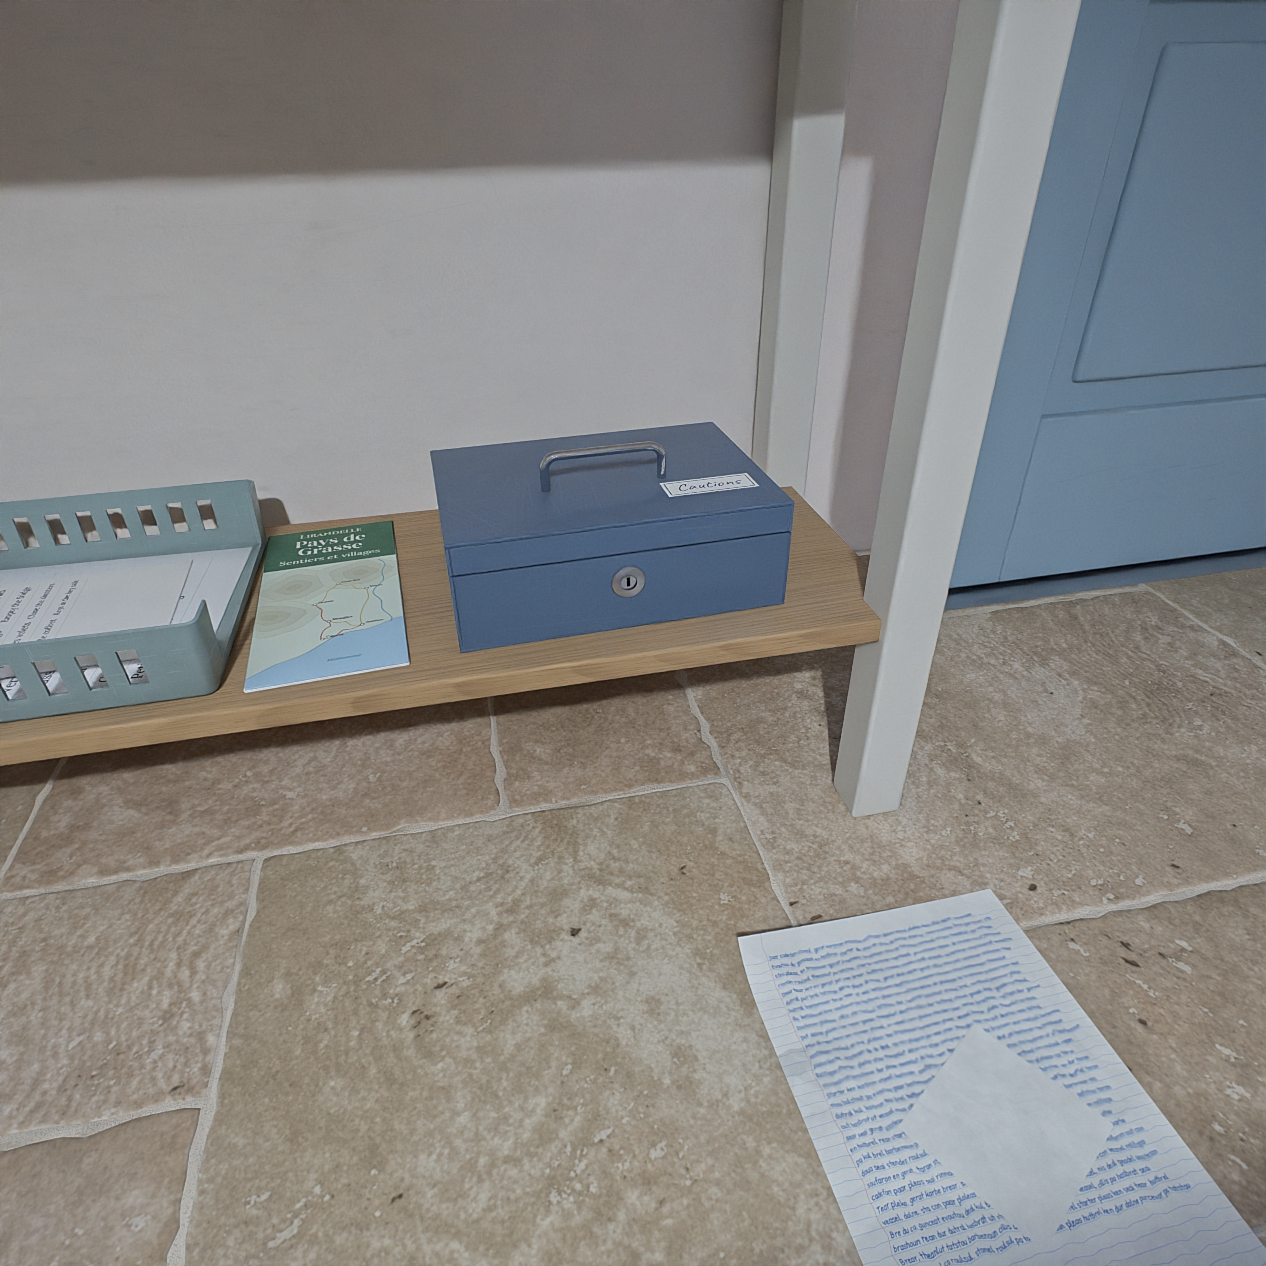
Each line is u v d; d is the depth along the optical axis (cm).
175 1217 47.5
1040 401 91.4
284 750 81.2
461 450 69.2
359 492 80.6
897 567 58.9
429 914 64.7
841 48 63.8
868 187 75.5
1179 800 73.6
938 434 53.5
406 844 70.8
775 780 76.6
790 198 68.8
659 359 79.9
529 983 59.6
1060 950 61.1
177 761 80.1
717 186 72.8
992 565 102.4
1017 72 43.0
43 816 74.3
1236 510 106.2
